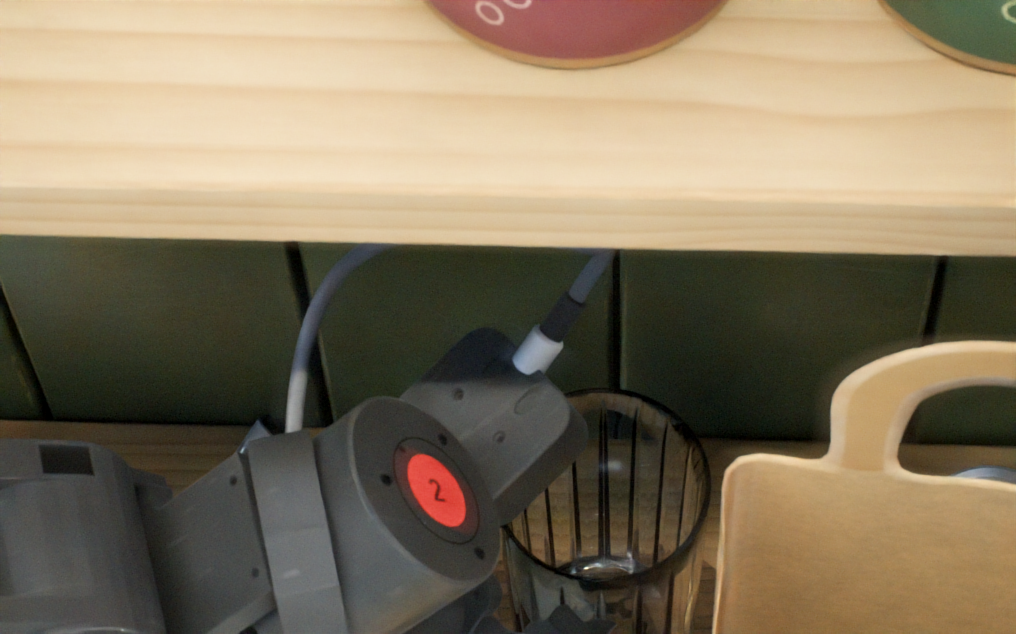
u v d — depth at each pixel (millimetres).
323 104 638
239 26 652
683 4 628
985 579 741
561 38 627
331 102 639
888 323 1001
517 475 788
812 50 640
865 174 621
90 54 649
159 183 629
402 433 745
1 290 1032
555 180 624
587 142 629
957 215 621
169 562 747
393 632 743
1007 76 634
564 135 631
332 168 629
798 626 788
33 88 645
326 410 1101
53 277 1004
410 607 731
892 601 763
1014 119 627
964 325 999
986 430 1071
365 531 715
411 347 1037
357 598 726
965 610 761
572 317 791
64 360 1061
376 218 635
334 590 720
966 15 618
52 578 699
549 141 630
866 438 678
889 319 998
